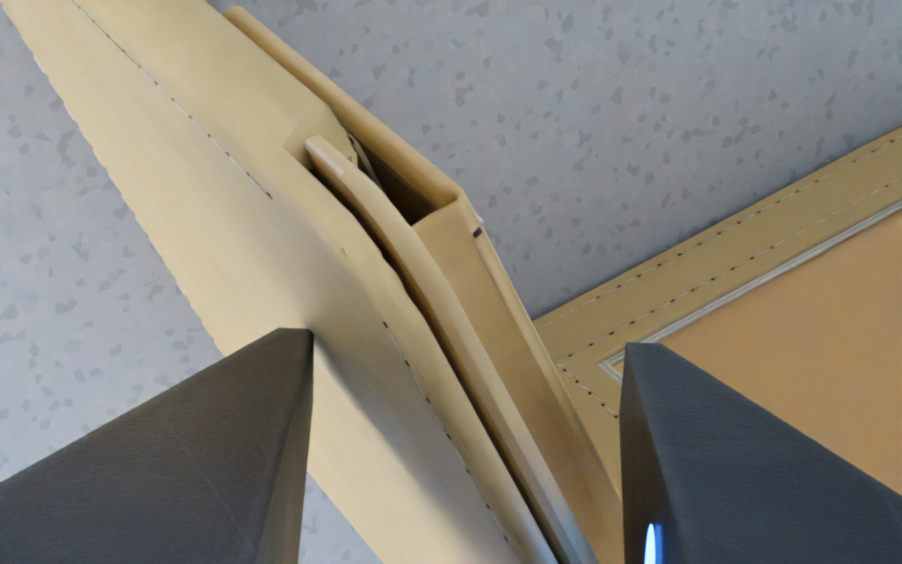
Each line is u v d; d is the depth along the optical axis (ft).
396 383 0.409
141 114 0.515
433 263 0.375
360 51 0.760
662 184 0.847
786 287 0.827
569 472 0.486
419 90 0.778
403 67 0.771
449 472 0.420
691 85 0.833
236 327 0.658
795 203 0.859
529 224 0.826
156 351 0.774
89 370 0.764
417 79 0.776
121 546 0.347
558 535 0.411
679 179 0.850
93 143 0.707
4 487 0.372
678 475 0.394
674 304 0.825
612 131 0.825
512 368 0.466
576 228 0.837
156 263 0.758
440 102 0.784
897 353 0.778
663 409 0.434
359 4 0.752
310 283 0.429
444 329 0.378
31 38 0.670
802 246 0.835
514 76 0.794
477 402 0.394
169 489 0.375
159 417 0.415
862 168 0.867
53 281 0.743
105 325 0.760
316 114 0.395
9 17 0.688
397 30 0.763
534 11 0.786
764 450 0.410
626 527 0.462
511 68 0.792
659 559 0.394
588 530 0.497
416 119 0.783
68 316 0.751
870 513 0.378
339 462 0.628
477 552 0.462
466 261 0.448
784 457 0.407
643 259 0.859
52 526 0.354
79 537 0.350
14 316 0.742
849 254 0.834
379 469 0.537
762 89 0.850
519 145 0.808
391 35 0.763
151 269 0.759
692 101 0.837
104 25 0.466
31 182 0.723
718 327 0.818
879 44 0.868
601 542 0.500
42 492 0.370
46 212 0.731
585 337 0.823
